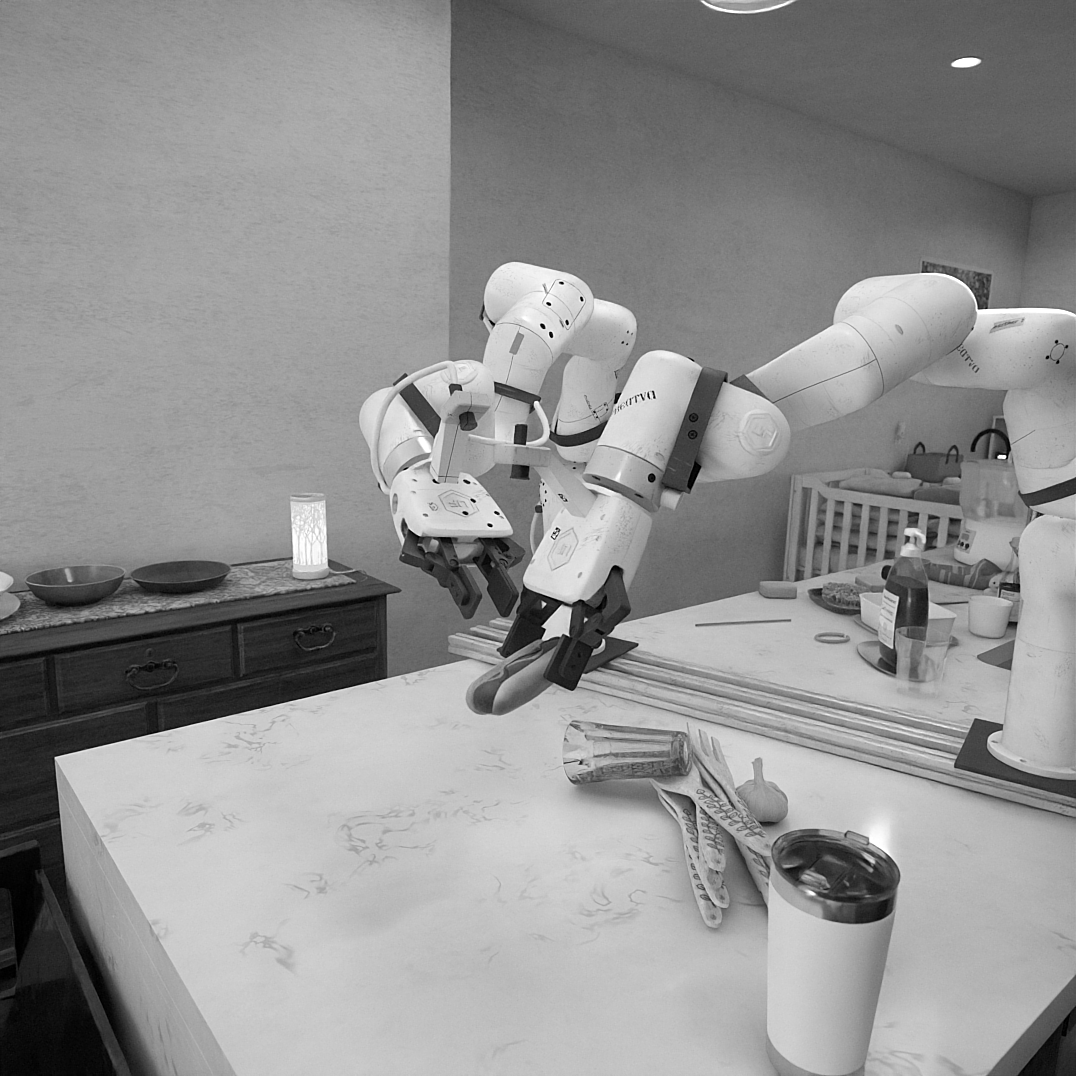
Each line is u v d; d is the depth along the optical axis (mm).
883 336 802
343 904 818
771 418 750
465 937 776
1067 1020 866
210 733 1183
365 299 2698
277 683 2209
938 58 3583
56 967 1002
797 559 4776
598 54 3519
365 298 2698
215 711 2116
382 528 2875
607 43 3515
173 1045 762
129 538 2369
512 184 3357
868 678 1466
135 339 2295
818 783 1085
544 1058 642
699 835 854
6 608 1968
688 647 1604
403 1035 661
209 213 2361
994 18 3170
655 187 3845
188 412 2413
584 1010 691
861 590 1906
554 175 3478
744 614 1833
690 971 740
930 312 816
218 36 2301
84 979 933
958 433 6119
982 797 1060
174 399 2383
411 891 841
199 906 809
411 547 784
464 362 939
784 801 972
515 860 898
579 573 710
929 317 815
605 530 712
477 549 831
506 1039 659
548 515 1406
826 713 1231
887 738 1152
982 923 815
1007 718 1091
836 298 4883
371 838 933
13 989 1147
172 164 2281
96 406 2261
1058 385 895
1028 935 799
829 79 3874
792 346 4693
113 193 2205
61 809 1102
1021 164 5314
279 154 2455
